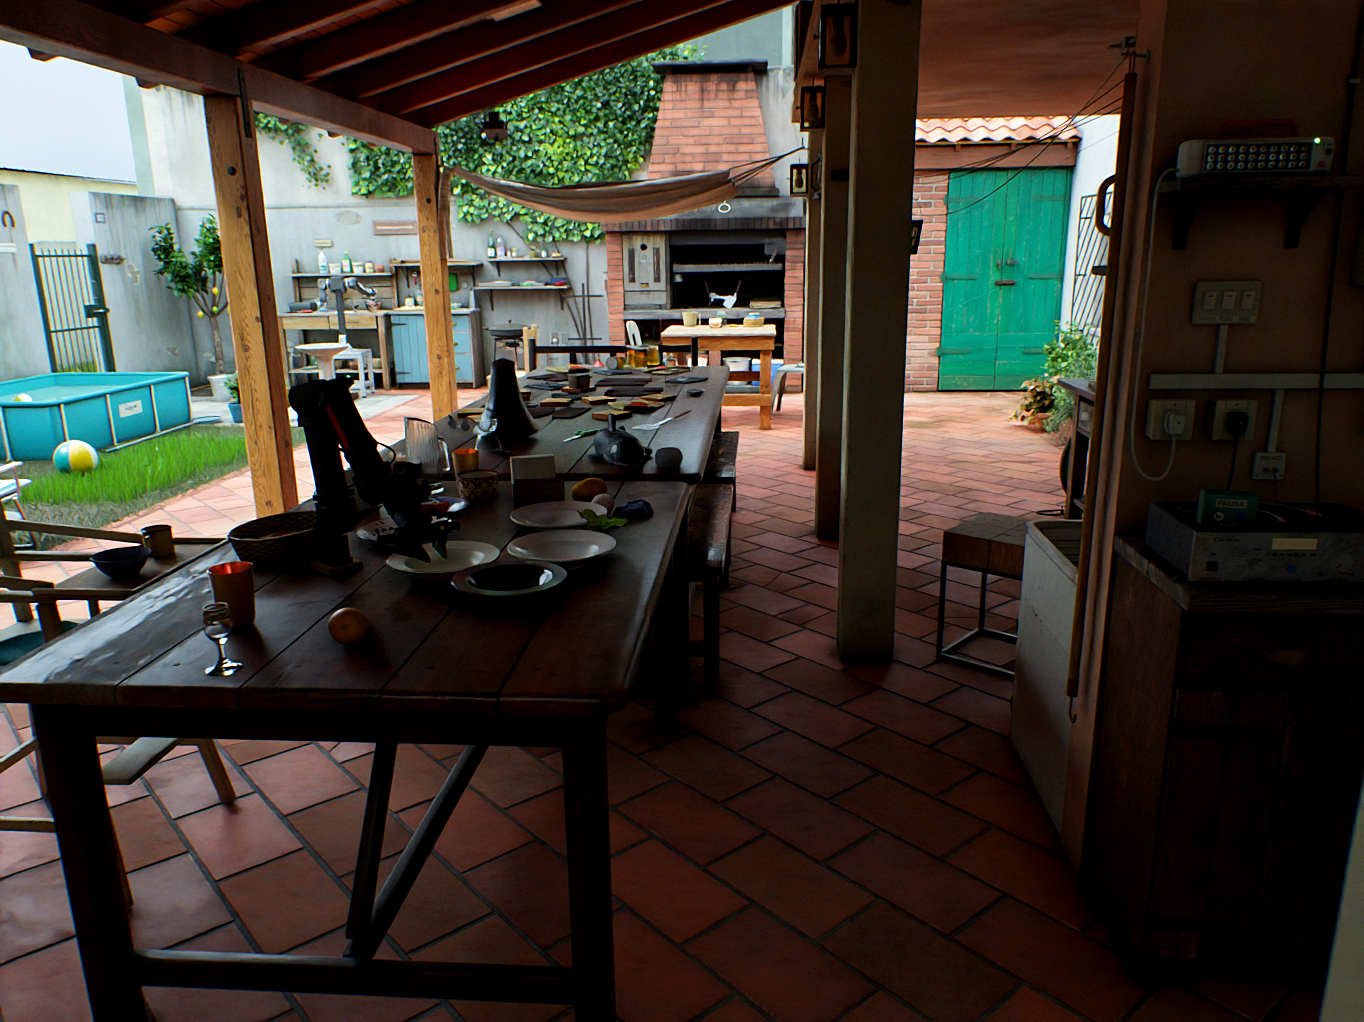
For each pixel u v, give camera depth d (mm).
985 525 3598
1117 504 2123
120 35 3433
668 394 4762
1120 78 4887
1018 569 3373
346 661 1712
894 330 3314
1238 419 1990
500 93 6610
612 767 2912
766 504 5904
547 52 5918
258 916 2275
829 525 5168
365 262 11308
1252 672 1835
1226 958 1968
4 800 2780
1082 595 2246
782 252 10115
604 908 1736
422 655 1734
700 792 2776
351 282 10402
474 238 11147
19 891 2378
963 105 5736
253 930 2228
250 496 6285
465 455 2891
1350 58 1873
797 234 10063
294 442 7969
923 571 4637
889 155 3175
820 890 2339
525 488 2593
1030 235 9900
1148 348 2036
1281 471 2066
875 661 3626
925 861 2443
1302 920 1934
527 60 5938
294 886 2381
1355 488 2077
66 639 1830
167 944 2187
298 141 10967
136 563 2241
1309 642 1812
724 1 5802
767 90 10522
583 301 10923
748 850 2499
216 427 8797
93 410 7836
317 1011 1986
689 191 6536
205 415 9554
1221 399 2038
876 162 3184
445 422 4053
